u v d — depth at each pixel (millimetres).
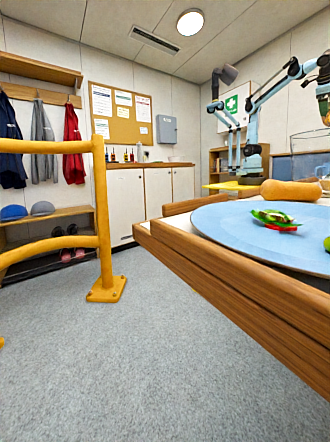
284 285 99
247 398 594
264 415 551
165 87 2257
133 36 1603
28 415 574
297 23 1538
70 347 793
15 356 763
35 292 1174
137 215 1742
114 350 771
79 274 1362
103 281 1124
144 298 1078
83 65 1694
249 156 988
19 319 959
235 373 667
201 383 640
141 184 1743
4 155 1315
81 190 1764
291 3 1345
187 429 529
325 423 529
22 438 524
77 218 1761
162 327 874
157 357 735
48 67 1337
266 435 510
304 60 1536
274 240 191
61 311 1002
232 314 132
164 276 1292
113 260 1556
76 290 1177
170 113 2333
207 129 2561
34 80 1487
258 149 971
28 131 1488
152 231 235
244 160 1009
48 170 1518
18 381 670
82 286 1216
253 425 531
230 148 922
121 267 1437
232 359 716
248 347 761
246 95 1814
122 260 1550
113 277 1255
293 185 411
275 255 151
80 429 538
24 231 1521
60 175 1648
